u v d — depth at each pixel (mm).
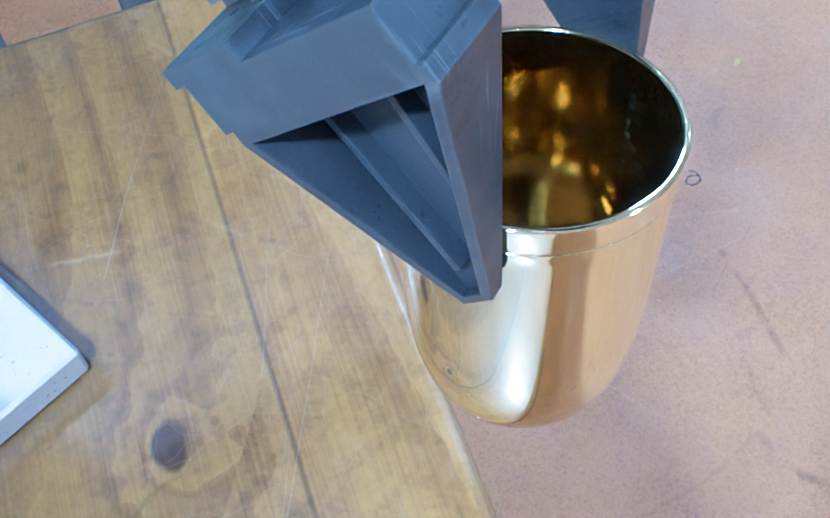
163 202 528
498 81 253
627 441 1275
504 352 336
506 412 362
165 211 525
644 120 345
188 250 511
